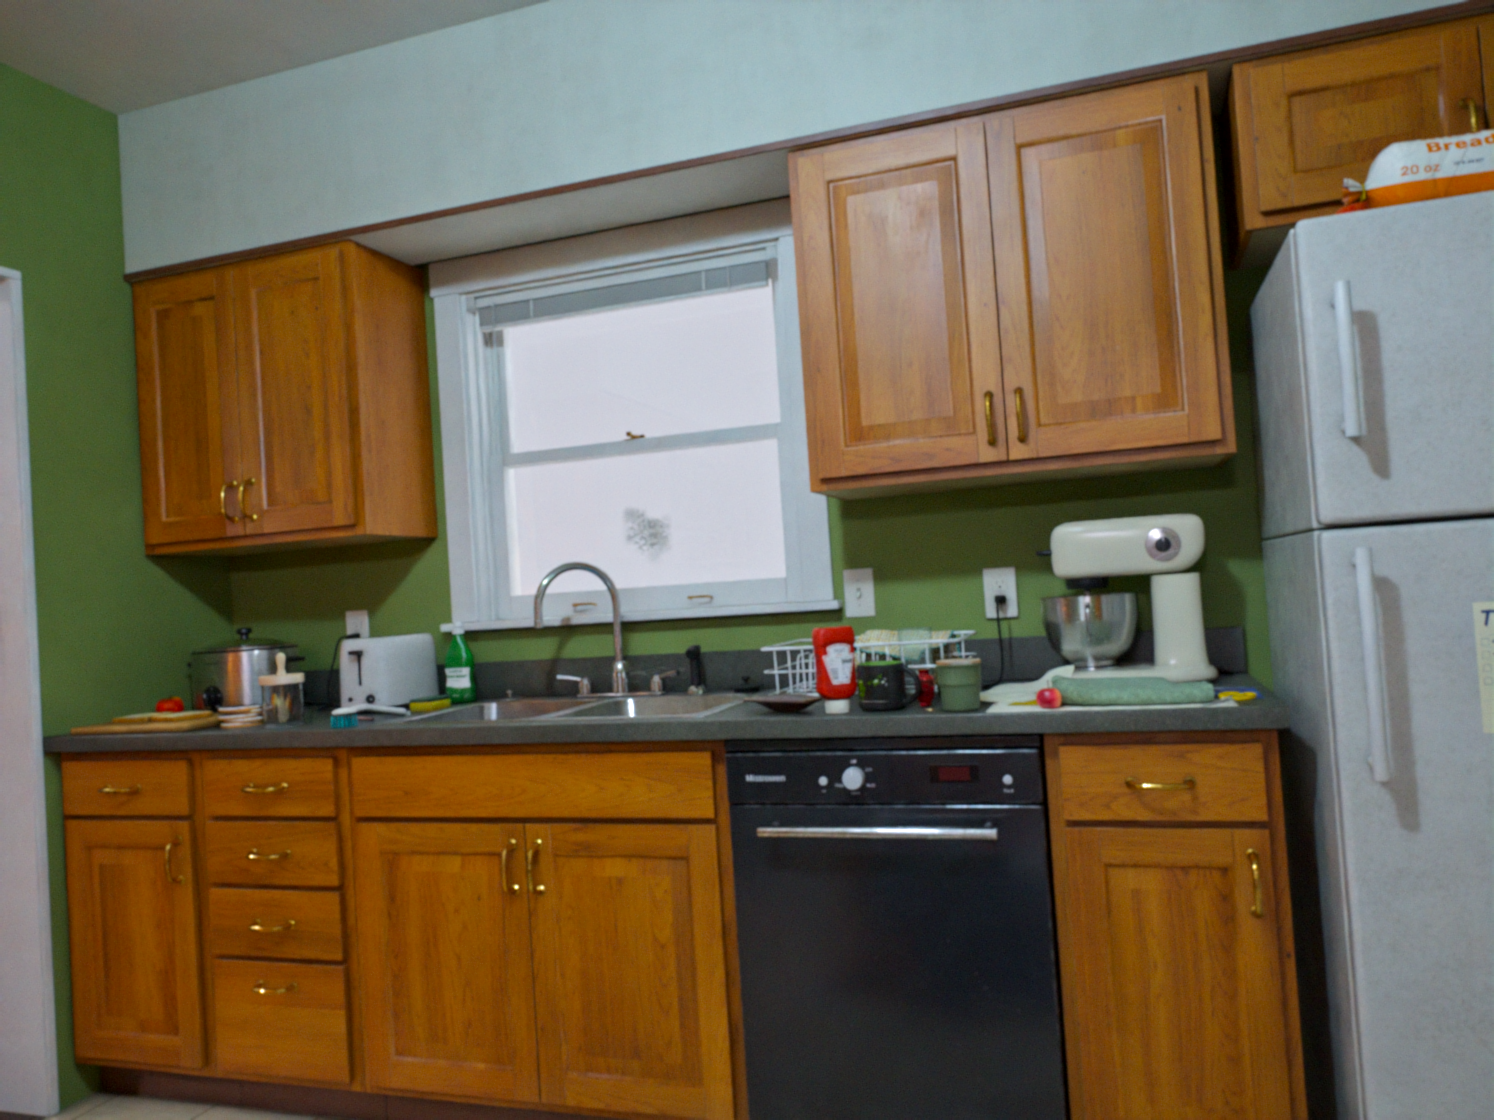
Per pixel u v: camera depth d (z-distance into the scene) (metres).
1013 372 2.249
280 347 2.853
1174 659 2.237
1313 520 1.726
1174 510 2.457
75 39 2.647
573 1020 2.259
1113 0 2.196
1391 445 1.634
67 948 2.730
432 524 3.056
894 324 2.331
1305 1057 2.262
